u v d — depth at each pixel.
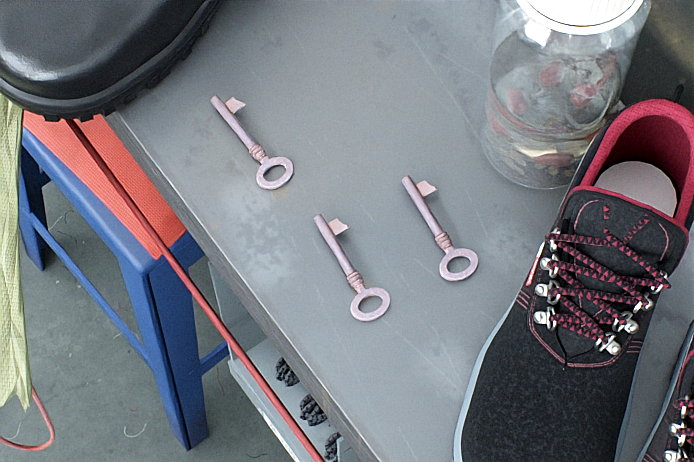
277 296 1.007
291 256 1.019
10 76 1.010
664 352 0.987
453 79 1.077
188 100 1.072
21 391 1.016
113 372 1.778
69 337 1.798
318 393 1.009
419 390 0.978
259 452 1.734
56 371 1.780
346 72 1.080
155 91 1.076
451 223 1.028
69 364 1.783
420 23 1.097
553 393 0.900
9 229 1.040
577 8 0.840
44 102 1.022
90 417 1.755
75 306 1.815
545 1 0.847
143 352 1.594
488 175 1.043
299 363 1.008
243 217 1.032
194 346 1.545
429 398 0.975
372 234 1.026
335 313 1.001
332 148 1.054
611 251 0.884
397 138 1.057
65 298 1.819
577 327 0.897
